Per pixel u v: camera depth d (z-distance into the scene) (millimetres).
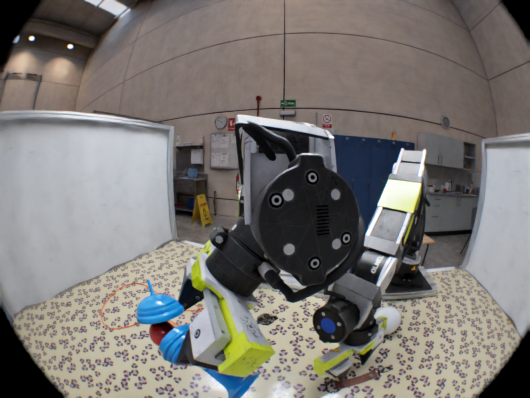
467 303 268
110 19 4433
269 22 3409
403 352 228
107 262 490
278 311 452
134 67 4525
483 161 399
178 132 4281
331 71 3304
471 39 1790
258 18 3445
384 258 219
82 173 398
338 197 101
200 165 4224
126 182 605
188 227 3327
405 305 395
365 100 3230
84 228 403
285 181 96
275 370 252
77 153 371
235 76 3778
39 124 198
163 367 206
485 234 368
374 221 278
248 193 123
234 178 4062
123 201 588
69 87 5189
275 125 132
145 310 126
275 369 255
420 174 274
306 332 367
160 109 4359
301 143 165
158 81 4299
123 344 219
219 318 103
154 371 186
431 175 3037
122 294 394
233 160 4005
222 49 3760
